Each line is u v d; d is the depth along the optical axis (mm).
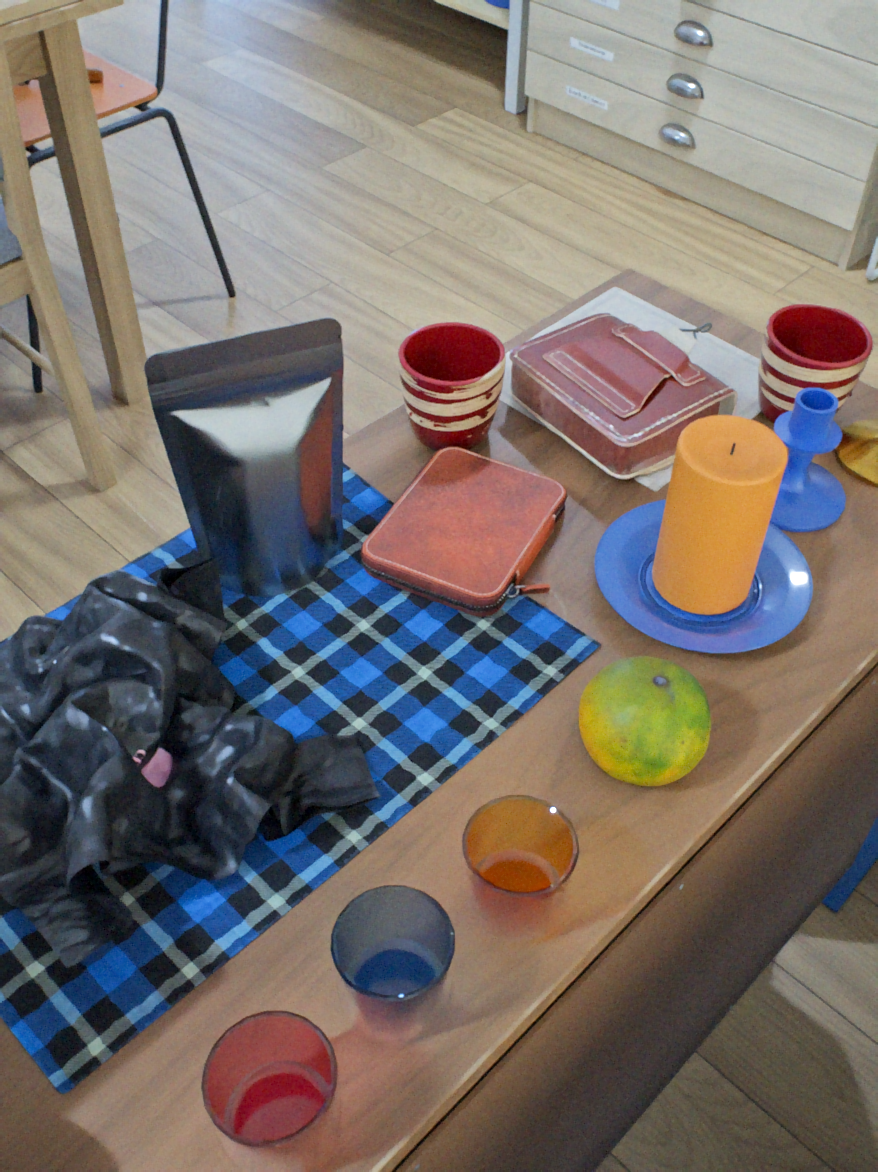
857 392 985
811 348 957
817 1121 1330
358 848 678
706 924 839
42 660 742
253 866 669
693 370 920
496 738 734
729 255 2610
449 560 810
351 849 678
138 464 2100
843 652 787
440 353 928
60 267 2547
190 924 644
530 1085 692
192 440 724
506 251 2612
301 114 3069
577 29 2718
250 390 717
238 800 641
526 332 1040
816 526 865
